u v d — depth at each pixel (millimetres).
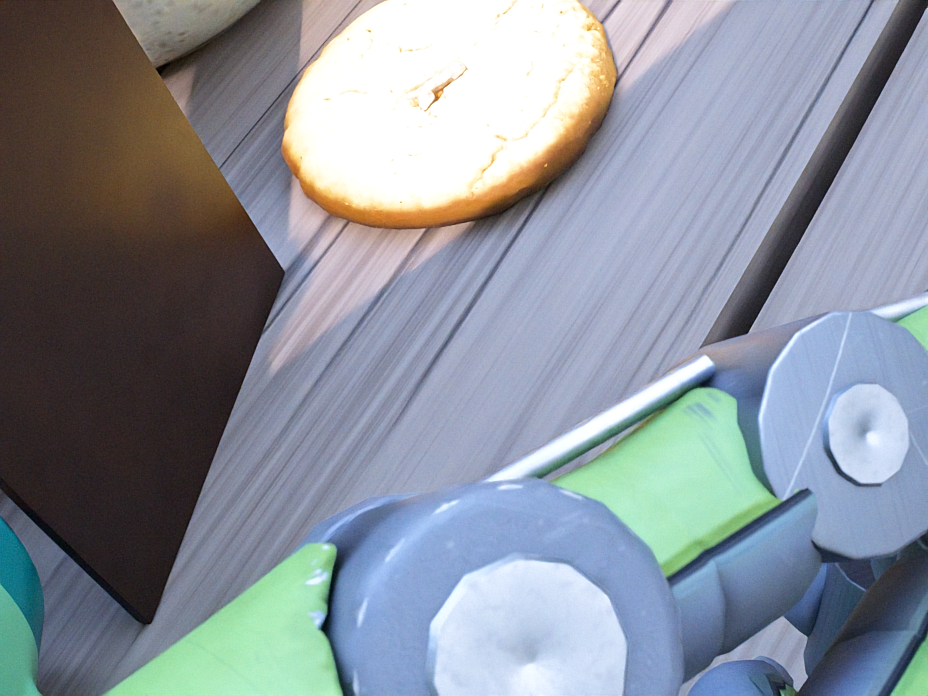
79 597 249
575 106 269
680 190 261
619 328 247
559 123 267
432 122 276
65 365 221
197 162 253
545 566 92
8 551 207
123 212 234
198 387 254
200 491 254
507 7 291
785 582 103
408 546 90
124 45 233
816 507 103
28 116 212
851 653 111
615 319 248
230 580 241
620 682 93
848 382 106
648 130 273
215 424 258
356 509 107
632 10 294
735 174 259
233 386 264
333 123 285
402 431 249
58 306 219
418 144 273
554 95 271
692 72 278
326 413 256
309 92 294
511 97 273
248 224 268
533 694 90
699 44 282
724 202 256
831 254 242
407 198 269
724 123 268
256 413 261
